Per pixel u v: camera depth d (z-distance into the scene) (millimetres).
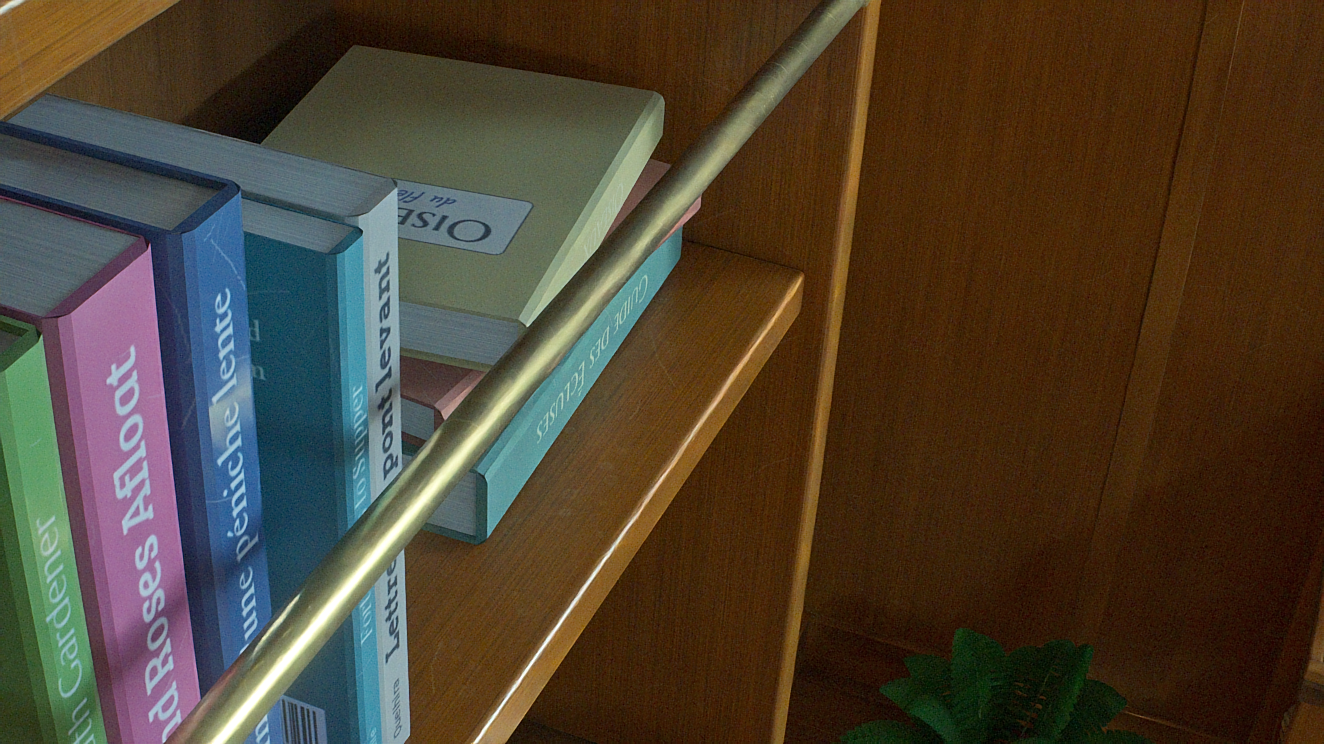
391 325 472
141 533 390
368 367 467
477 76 749
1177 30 1664
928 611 2110
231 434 408
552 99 736
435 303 614
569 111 728
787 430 825
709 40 743
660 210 547
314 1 786
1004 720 1878
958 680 1810
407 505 433
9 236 367
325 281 432
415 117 718
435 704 566
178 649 417
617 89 746
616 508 647
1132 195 1765
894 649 2140
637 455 672
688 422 690
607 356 708
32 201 380
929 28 1760
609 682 944
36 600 358
